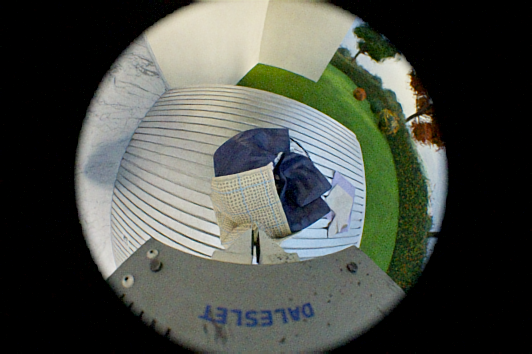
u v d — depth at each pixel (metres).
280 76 1.665
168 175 0.248
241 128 0.320
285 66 1.739
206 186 0.263
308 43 0.924
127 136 0.209
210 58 0.509
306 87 1.704
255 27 0.585
